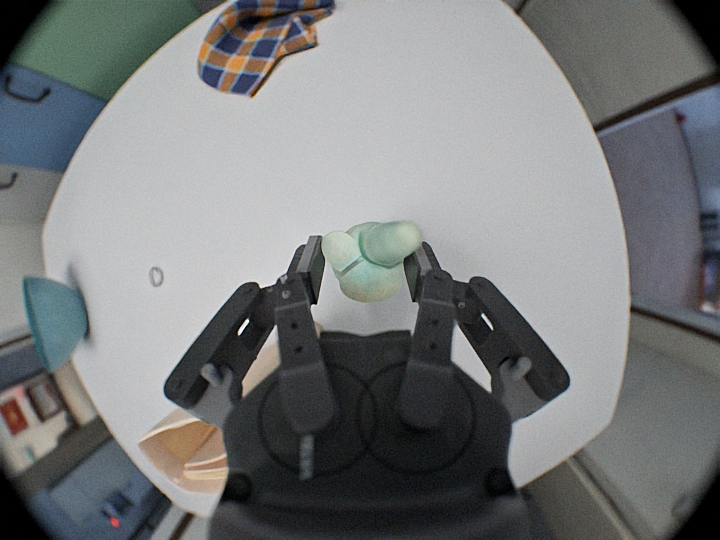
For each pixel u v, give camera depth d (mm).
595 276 180
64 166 218
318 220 187
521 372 55
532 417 205
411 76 165
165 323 208
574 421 207
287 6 128
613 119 474
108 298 212
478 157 173
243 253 193
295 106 174
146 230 195
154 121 177
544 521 859
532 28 552
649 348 533
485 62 157
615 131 801
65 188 195
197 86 171
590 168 164
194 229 192
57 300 148
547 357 55
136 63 180
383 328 196
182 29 181
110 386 242
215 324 72
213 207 189
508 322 69
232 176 184
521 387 56
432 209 182
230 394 59
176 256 197
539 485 708
